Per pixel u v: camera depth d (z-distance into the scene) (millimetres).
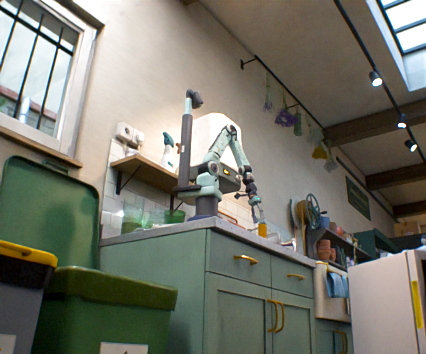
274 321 1760
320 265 2222
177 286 1525
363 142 5303
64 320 1081
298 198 3770
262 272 1769
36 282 1002
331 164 4387
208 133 2550
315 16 3342
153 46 2598
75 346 1066
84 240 1788
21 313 963
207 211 1759
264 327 1694
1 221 1493
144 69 2473
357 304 2030
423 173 5745
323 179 4648
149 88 2473
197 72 2959
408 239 5805
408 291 1755
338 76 4067
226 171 2485
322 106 4572
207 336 1375
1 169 1591
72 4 2134
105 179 2028
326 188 4664
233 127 2045
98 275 1156
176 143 2382
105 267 1803
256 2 3231
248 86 3595
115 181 2070
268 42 3657
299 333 1945
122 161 2011
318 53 3765
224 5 3271
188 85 2826
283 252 1915
